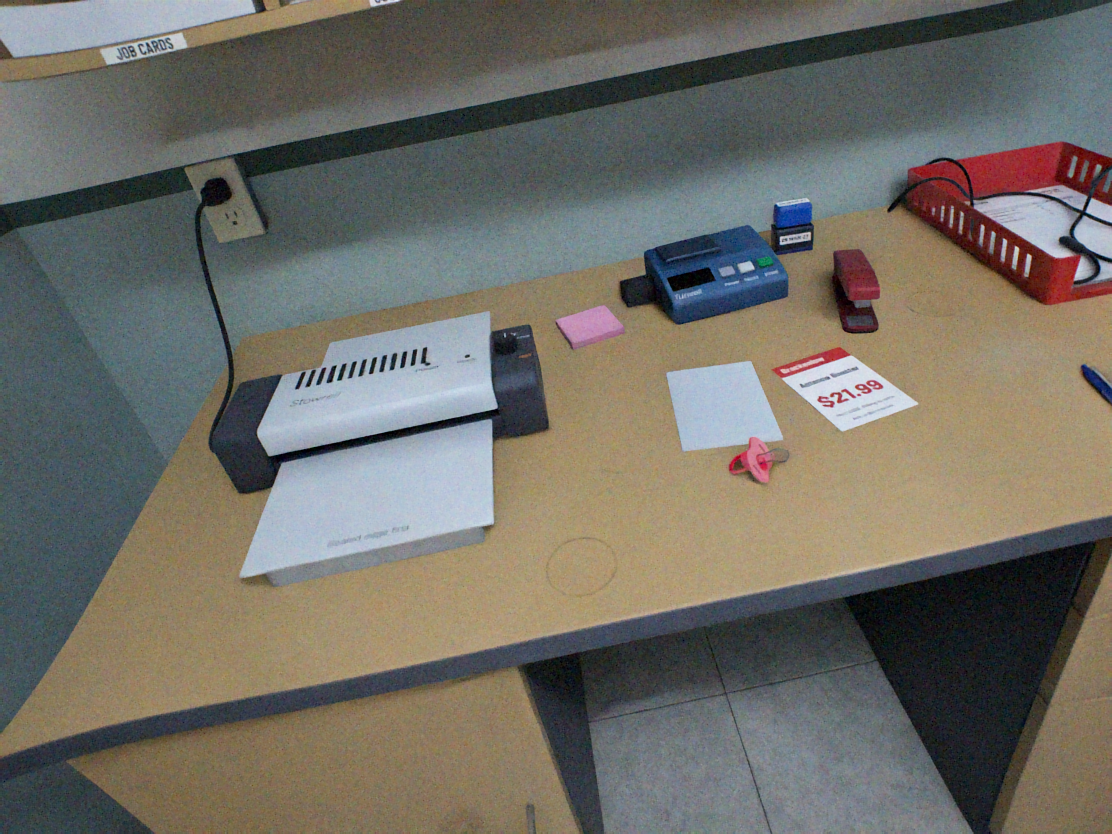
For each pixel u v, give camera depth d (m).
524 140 0.969
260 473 0.724
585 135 0.976
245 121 0.912
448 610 0.565
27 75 0.593
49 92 0.863
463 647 0.533
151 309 1.040
